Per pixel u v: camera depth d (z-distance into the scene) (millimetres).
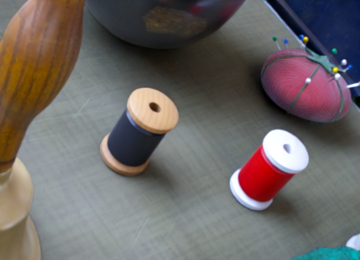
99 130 422
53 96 253
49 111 414
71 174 393
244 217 432
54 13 228
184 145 446
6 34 240
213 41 526
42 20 230
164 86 472
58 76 244
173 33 425
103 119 429
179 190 421
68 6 227
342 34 1375
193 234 406
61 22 230
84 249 367
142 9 410
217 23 433
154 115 386
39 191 376
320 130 518
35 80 241
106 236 378
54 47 234
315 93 480
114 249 375
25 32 233
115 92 448
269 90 494
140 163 406
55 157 395
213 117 475
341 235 460
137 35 431
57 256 357
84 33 468
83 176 396
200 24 423
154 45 442
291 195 462
